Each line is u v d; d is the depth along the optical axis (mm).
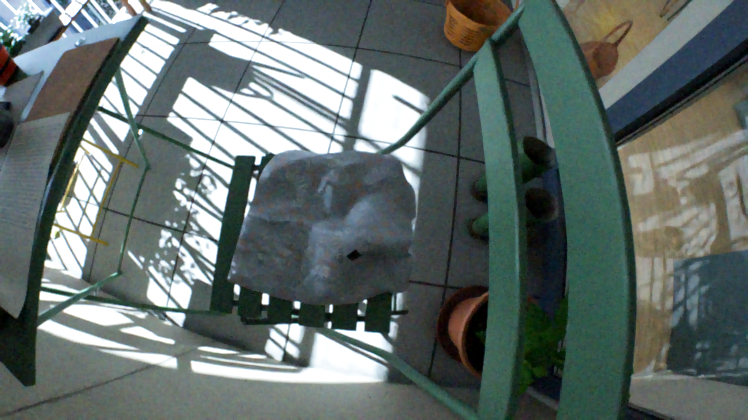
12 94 282
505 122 209
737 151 1106
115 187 976
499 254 207
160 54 1186
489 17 1120
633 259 98
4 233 207
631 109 524
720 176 1023
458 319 729
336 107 1062
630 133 561
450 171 990
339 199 473
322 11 1233
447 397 230
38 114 255
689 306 714
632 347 86
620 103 567
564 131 155
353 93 1080
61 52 299
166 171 993
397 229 422
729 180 1018
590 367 106
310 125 1040
